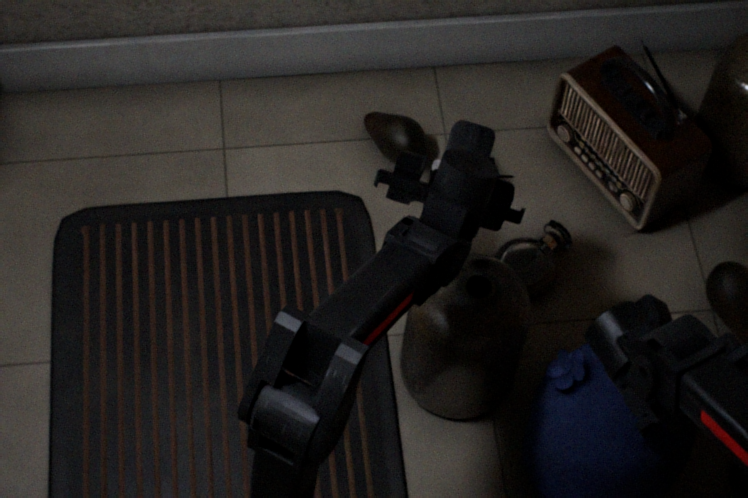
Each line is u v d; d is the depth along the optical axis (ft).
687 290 5.854
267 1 6.019
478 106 6.339
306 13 6.110
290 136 6.212
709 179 6.165
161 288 5.756
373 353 5.634
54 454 5.349
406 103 6.334
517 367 5.386
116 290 5.744
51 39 6.072
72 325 5.652
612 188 5.985
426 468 5.381
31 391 5.498
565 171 6.161
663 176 5.642
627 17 6.307
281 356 3.986
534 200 6.072
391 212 6.012
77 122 6.212
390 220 5.990
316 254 5.871
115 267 5.803
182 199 6.011
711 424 4.127
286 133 6.220
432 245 4.554
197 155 6.138
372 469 5.359
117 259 5.822
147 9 5.980
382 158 6.164
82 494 5.264
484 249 5.928
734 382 4.127
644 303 4.801
